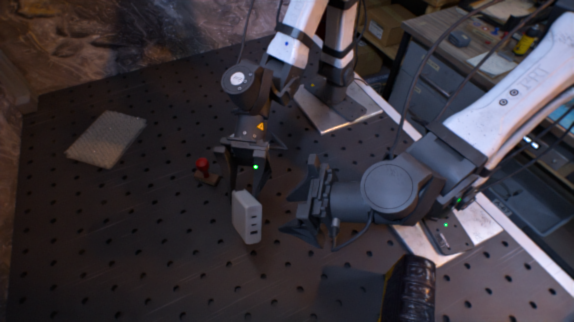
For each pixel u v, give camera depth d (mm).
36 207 658
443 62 1134
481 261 576
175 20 910
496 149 334
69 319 520
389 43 1700
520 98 330
